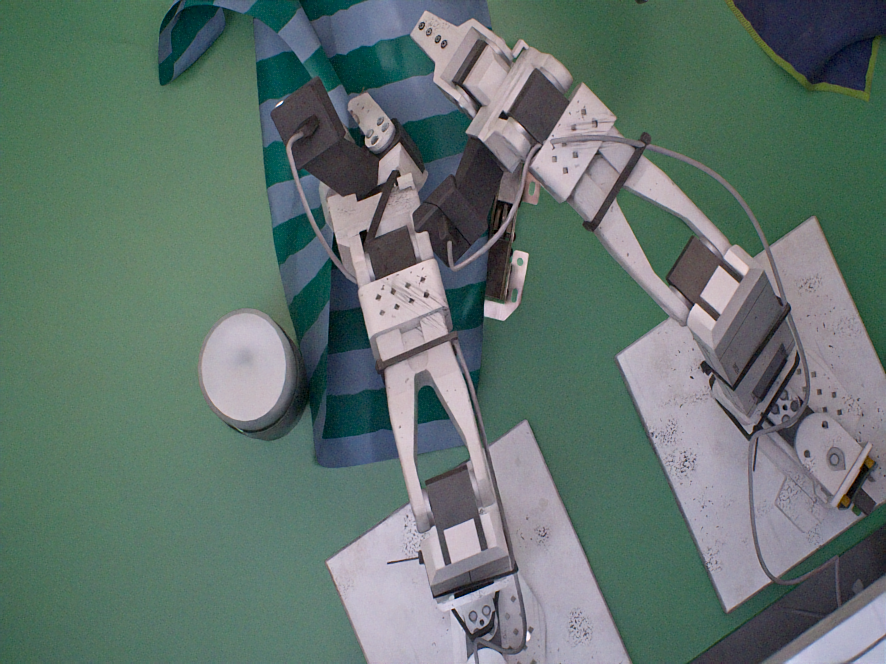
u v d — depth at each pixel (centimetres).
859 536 183.3
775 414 175.1
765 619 260.3
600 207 158.4
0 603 183.3
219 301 184.5
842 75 185.1
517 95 159.3
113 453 183.9
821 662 104.7
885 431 182.0
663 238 184.6
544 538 181.7
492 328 184.3
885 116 185.0
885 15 183.7
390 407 159.6
